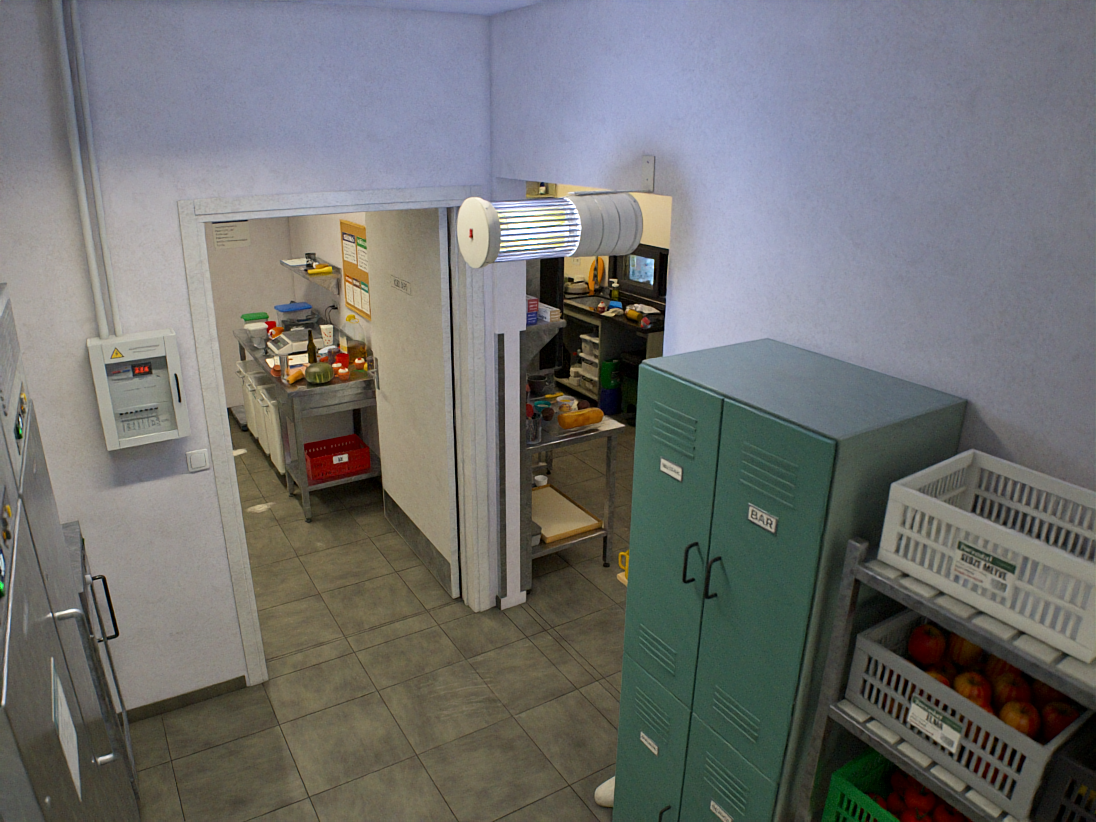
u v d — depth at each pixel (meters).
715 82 2.117
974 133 1.523
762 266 2.095
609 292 7.347
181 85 2.593
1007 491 1.486
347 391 4.789
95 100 2.466
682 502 1.834
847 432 1.452
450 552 4.013
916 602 1.332
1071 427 1.457
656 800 2.156
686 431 1.778
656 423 1.870
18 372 1.878
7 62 2.297
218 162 2.735
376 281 4.334
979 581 1.267
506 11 2.983
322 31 2.785
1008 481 1.590
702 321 2.341
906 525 1.380
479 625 3.894
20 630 1.168
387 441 4.646
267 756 3.023
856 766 1.670
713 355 1.946
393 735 3.156
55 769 1.179
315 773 2.947
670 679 1.998
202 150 2.694
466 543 3.930
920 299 1.702
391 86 2.983
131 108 2.532
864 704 1.516
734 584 1.721
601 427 4.112
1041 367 1.491
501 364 3.576
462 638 3.791
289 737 3.127
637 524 2.011
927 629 1.575
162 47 2.525
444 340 3.625
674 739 2.028
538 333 3.706
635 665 2.133
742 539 1.675
